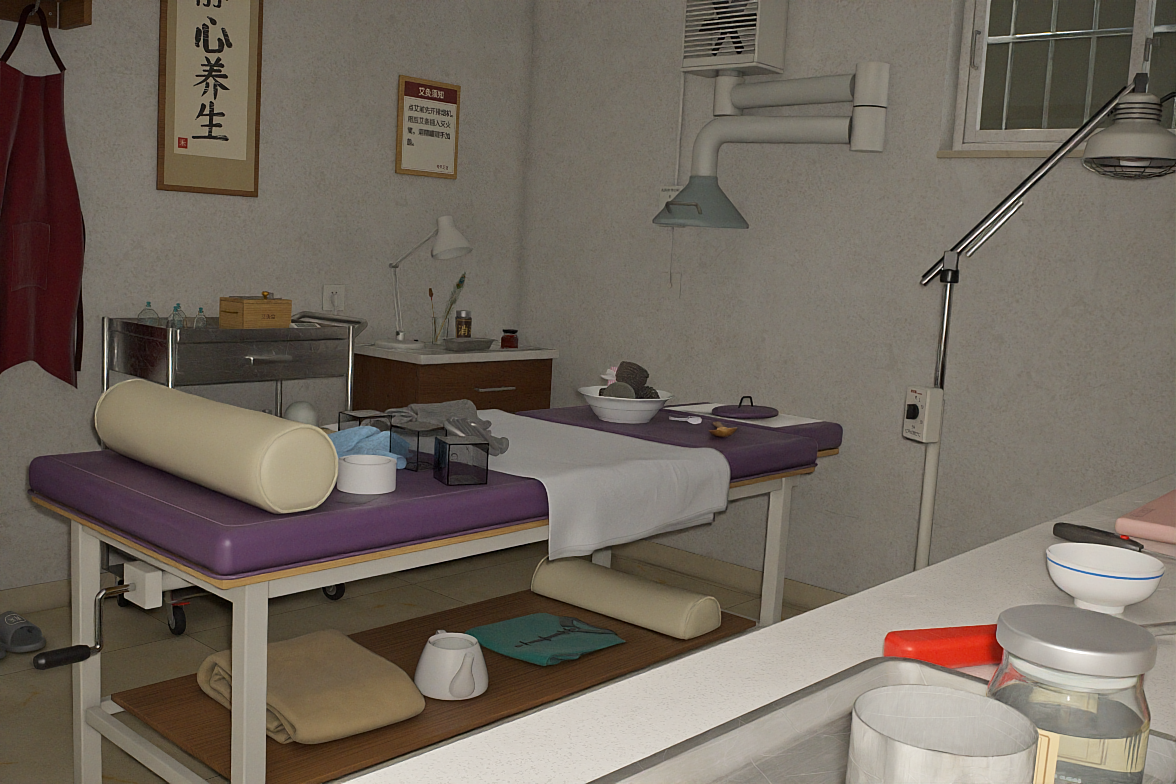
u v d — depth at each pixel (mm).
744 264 3791
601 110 4170
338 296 3839
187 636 3118
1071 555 952
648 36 4005
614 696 678
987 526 3280
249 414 1821
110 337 3252
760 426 2984
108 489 1875
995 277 3224
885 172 3432
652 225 4042
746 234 3779
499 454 2353
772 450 2677
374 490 1931
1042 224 3126
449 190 4176
